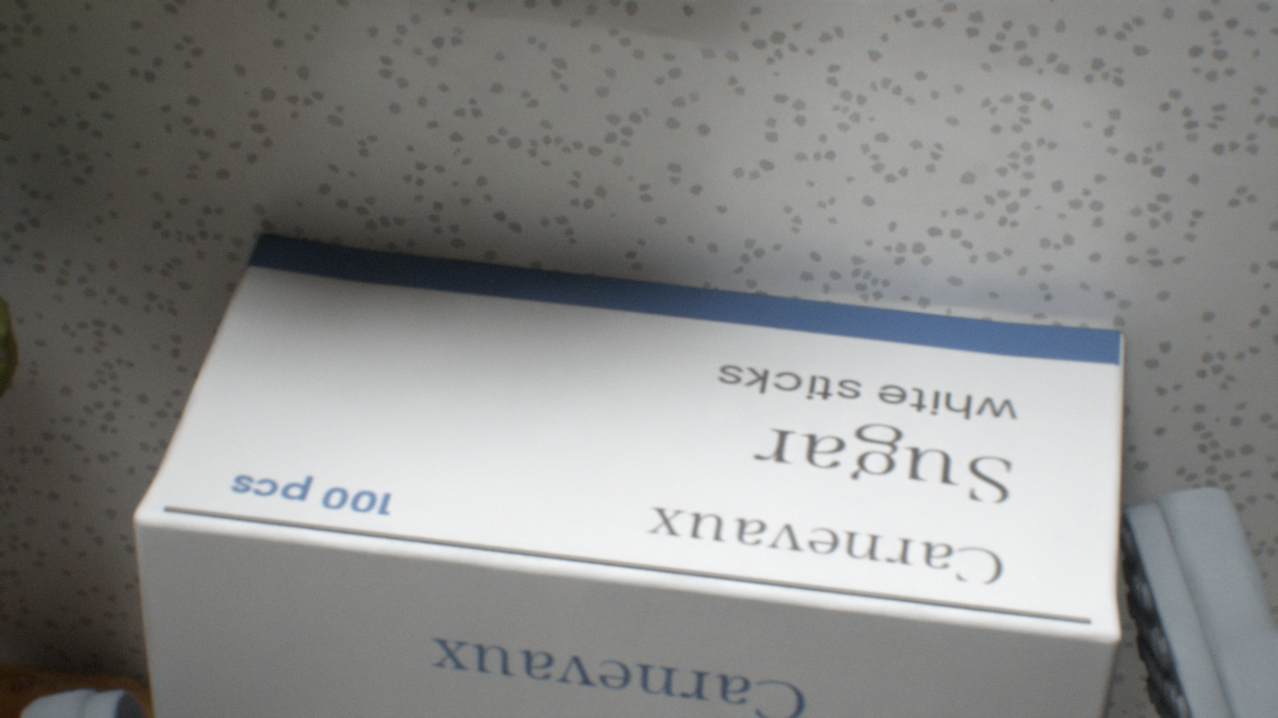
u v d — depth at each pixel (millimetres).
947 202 291
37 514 336
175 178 303
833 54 282
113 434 326
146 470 329
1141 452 307
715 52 284
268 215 304
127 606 343
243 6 288
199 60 293
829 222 295
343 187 300
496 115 292
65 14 292
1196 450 306
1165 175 286
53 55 295
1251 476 307
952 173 289
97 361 320
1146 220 289
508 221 300
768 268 299
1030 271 295
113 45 293
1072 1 275
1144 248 291
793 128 288
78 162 303
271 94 294
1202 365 299
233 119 297
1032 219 291
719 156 292
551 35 285
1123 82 280
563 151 294
